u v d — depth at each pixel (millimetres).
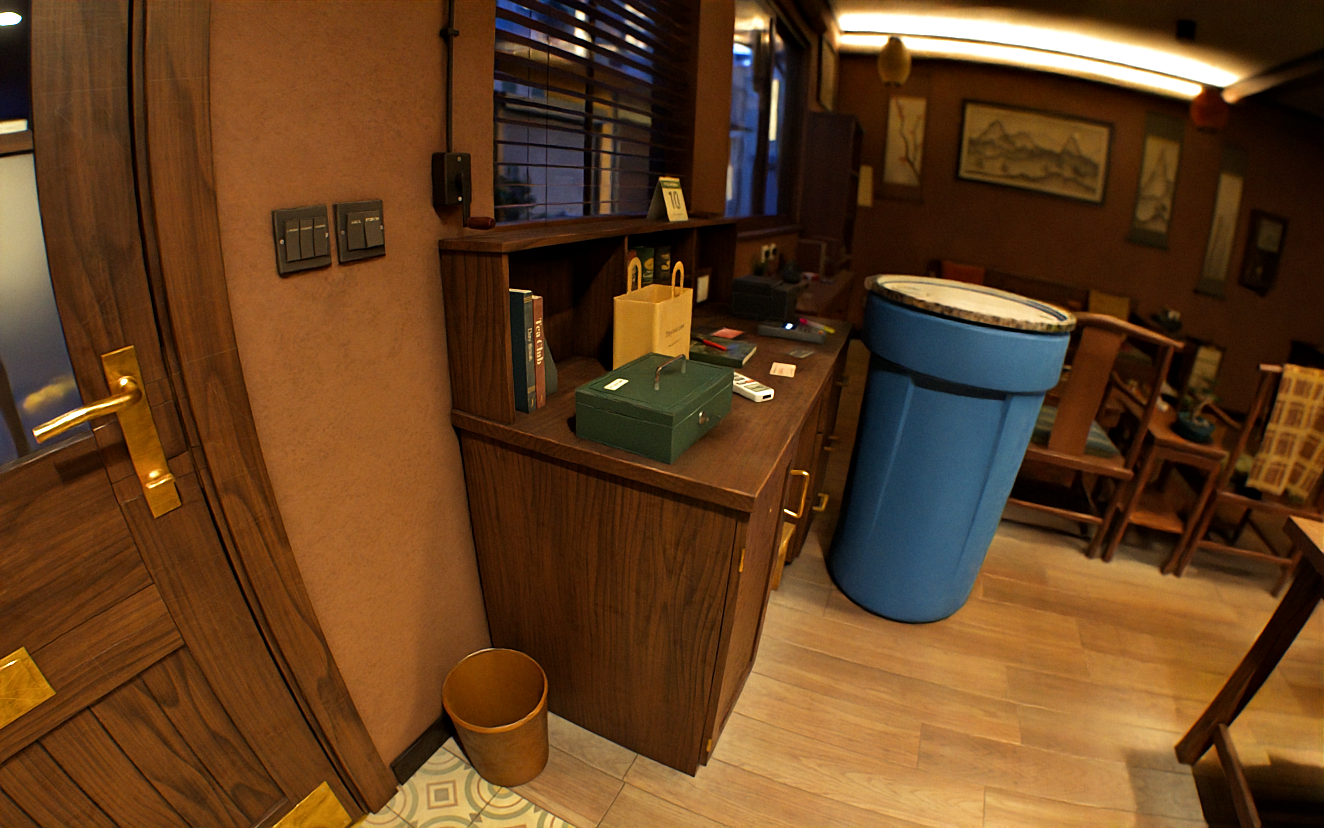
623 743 1146
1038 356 1139
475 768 1033
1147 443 1585
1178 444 1482
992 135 3660
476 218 843
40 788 347
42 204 338
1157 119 2951
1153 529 1929
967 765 1051
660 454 832
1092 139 3280
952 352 1196
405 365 875
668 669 978
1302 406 1174
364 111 677
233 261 564
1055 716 1141
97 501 445
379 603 902
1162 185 3107
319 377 723
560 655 1120
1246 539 1771
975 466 1295
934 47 3610
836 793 1026
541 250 1124
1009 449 1263
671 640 946
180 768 546
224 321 558
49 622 387
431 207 846
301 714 752
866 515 1526
